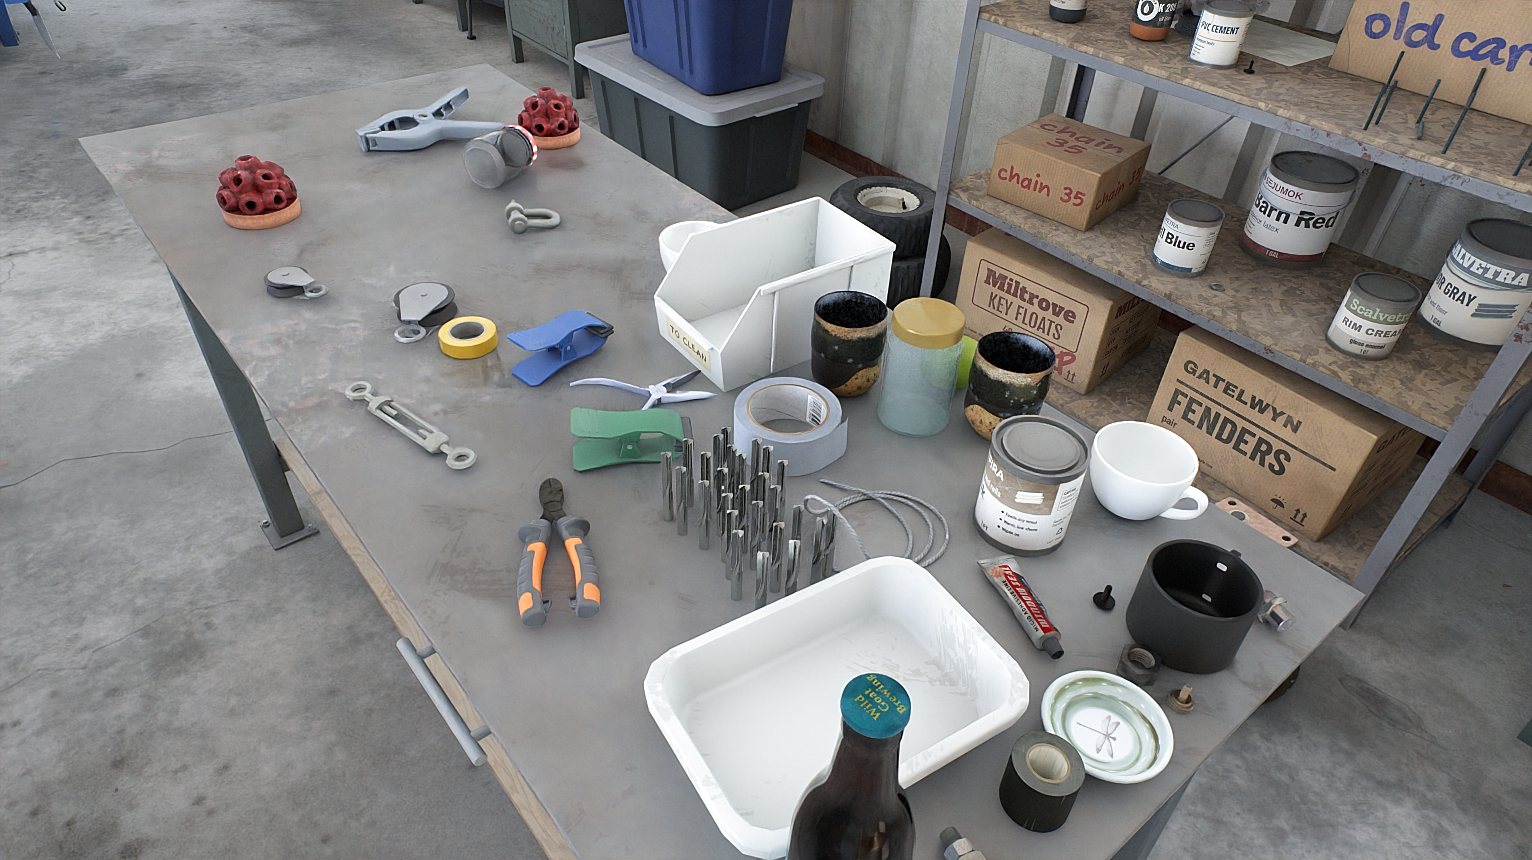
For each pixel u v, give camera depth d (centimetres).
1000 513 87.8
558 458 97.6
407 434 98.0
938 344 94.9
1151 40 193.4
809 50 353.1
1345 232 235.4
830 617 80.3
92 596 188.2
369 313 116.8
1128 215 222.8
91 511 205.8
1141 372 240.5
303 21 459.6
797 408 103.0
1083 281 222.5
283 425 99.9
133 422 228.7
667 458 86.5
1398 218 225.2
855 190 277.7
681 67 309.4
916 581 80.5
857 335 100.6
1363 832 160.7
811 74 322.4
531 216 136.4
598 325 110.1
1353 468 183.7
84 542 198.9
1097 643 81.9
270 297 118.6
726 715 74.6
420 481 94.1
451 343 109.3
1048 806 66.4
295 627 184.1
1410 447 199.4
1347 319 178.2
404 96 170.9
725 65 300.1
